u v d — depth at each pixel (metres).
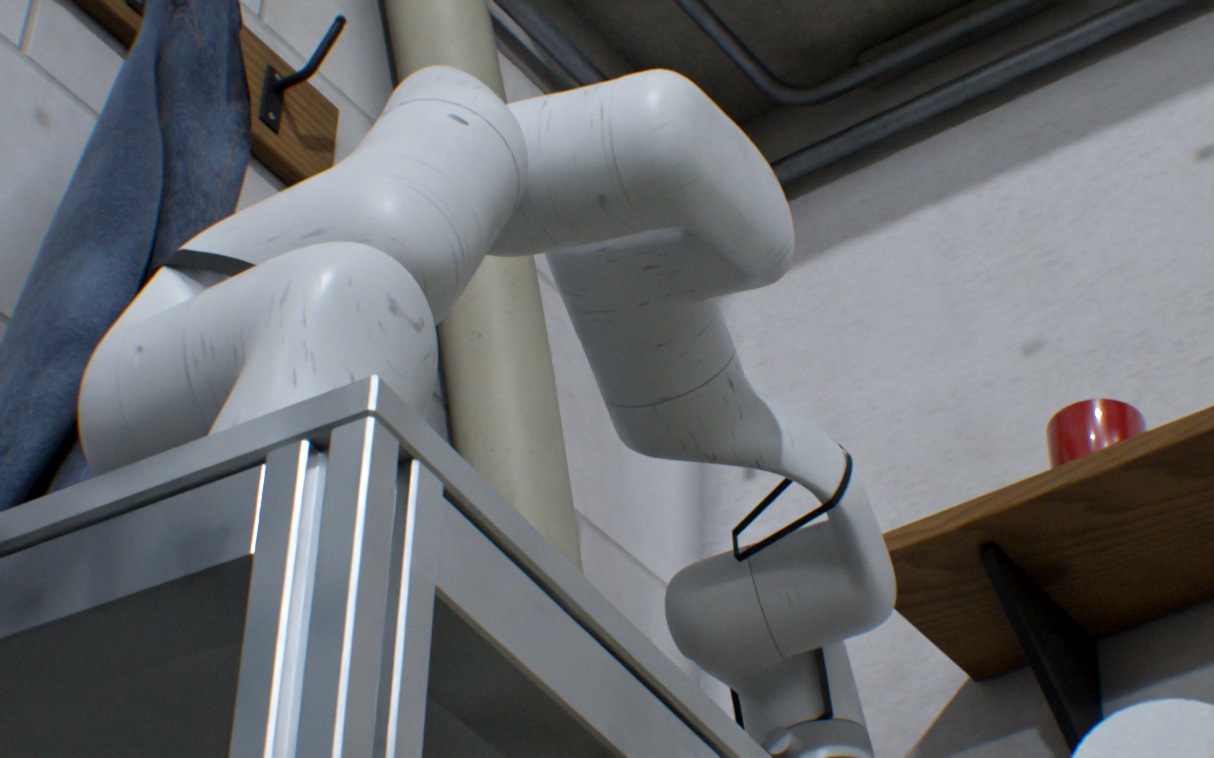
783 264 1.559
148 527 0.838
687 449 1.613
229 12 1.917
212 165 1.851
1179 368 2.281
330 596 0.773
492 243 1.368
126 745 0.965
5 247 1.845
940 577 2.108
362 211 1.285
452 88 1.387
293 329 1.178
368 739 0.751
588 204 1.453
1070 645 2.124
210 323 1.213
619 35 2.726
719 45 2.644
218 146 1.869
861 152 2.683
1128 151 2.458
